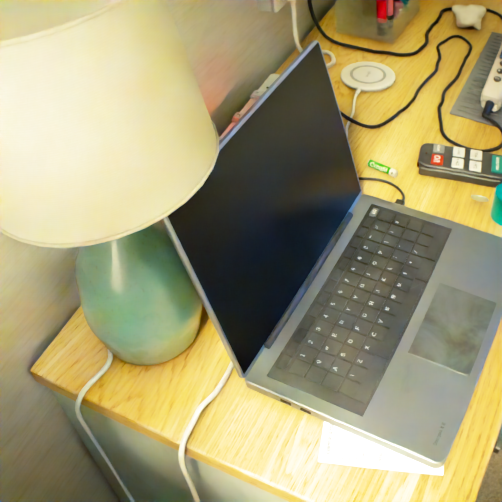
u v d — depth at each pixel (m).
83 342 0.730
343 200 0.739
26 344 0.732
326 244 0.723
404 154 0.828
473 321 0.627
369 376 0.613
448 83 0.918
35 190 0.453
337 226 0.737
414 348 0.623
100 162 0.437
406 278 0.680
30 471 0.817
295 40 0.984
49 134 0.418
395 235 0.720
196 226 0.544
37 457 0.821
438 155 0.783
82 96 0.403
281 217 0.642
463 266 0.674
